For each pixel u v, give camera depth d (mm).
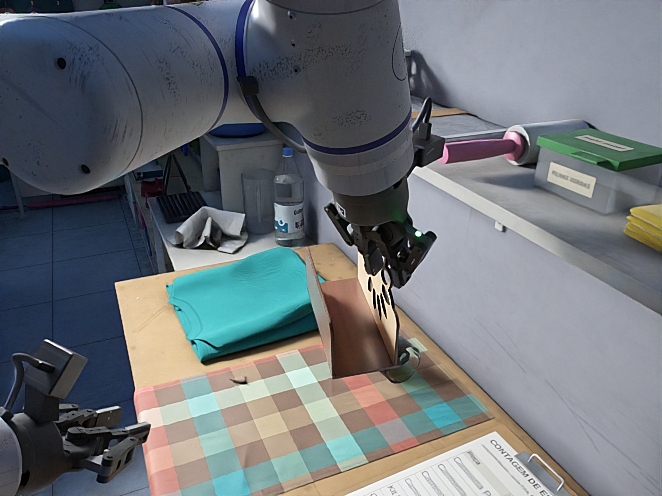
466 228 1006
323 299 655
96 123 291
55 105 292
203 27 393
